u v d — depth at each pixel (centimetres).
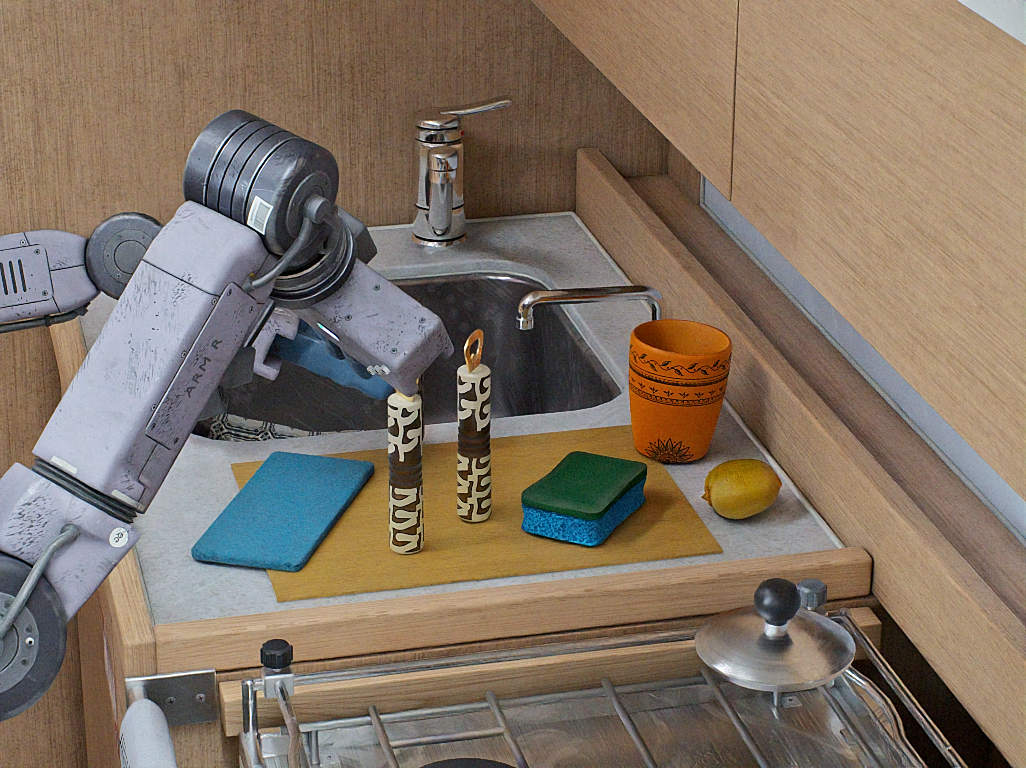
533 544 187.9
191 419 150.9
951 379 146.6
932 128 145.9
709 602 180.5
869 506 182.6
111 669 210.8
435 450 203.0
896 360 154.6
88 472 146.0
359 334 156.4
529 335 243.1
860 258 158.9
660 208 247.5
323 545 187.6
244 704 168.5
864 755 170.3
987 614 164.5
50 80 238.5
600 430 206.7
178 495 196.0
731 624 148.2
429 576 183.2
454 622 176.2
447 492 196.0
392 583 182.2
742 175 179.9
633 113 253.8
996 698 163.5
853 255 160.1
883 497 180.5
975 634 165.9
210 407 199.5
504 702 171.2
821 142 163.8
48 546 144.9
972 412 144.1
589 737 172.7
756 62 174.8
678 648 178.0
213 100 243.0
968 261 142.7
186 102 242.4
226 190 149.0
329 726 168.6
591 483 189.9
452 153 225.5
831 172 162.5
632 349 199.4
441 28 245.7
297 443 204.9
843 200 160.9
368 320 156.7
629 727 167.1
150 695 172.2
